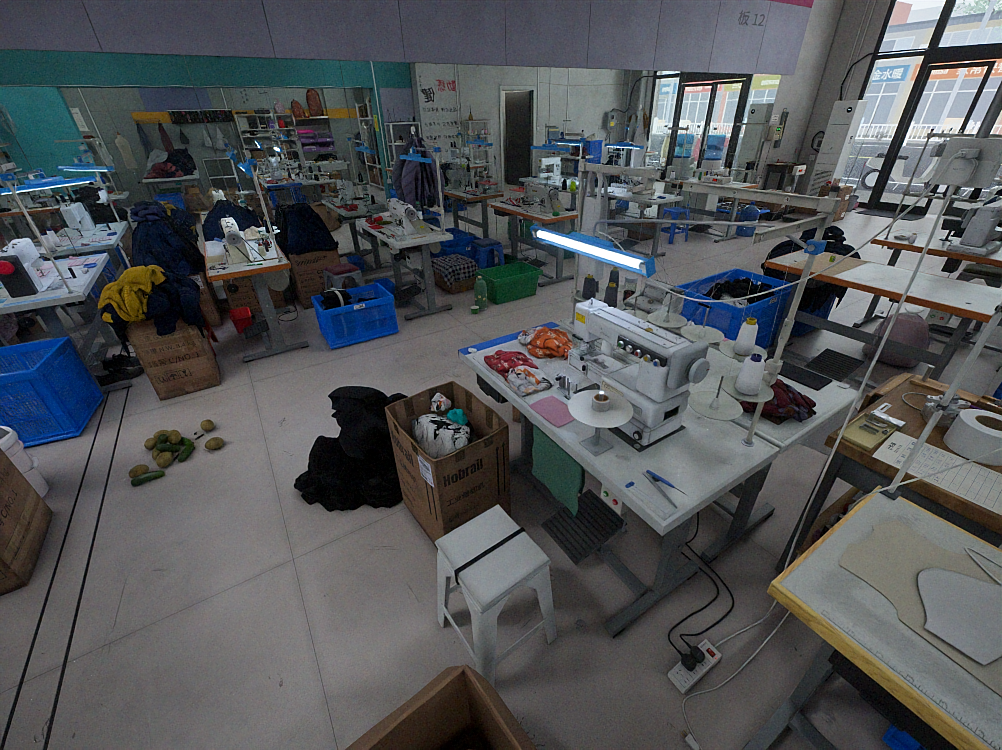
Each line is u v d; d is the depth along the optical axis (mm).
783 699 1444
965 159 848
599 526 1919
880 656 859
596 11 5250
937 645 870
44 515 2123
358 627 1678
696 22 6097
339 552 1969
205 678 1536
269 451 2577
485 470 1798
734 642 1601
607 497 1348
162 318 2810
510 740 1060
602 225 1913
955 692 804
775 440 1422
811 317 3252
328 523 2111
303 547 1996
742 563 1877
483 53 4765
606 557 1838
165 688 1512
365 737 1153
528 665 1549
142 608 1762
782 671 1515
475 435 1933
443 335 3878
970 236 3076
